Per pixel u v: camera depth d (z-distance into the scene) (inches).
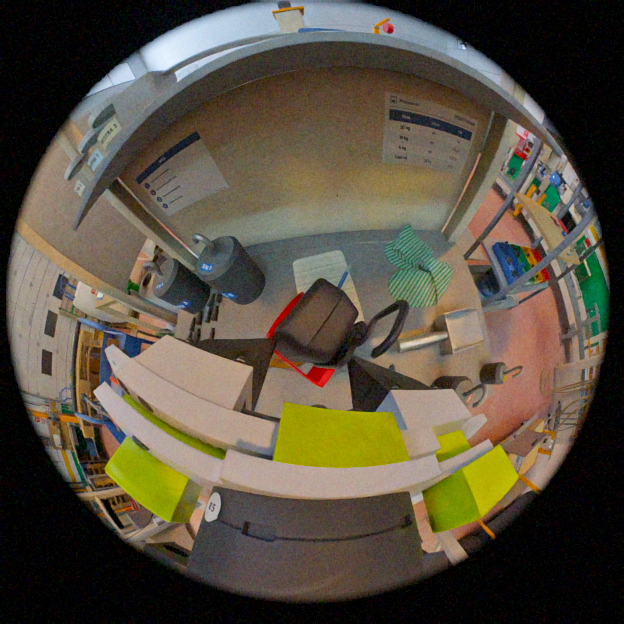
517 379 22.86
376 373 3.26
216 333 15.56
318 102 5.56
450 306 12.42
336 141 8.29
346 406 11.36
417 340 10.84
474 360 10.07
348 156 9.38
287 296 15.65
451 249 14.40
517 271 17.31
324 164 10.16
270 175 10.90
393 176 10.49
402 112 5.23
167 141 5.76
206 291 16.80
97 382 37.20
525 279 12.55
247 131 7.15
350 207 14.18
